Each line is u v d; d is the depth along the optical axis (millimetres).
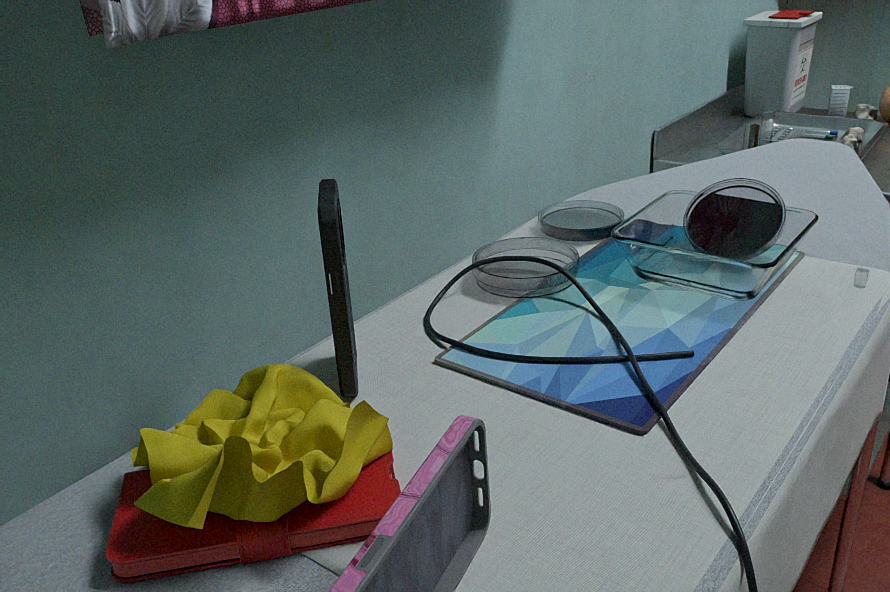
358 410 469
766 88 1531
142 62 603
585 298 726
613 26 1163
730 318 679
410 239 904
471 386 612
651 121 1339
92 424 639
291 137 733
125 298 636
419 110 866
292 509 472
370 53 789
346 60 766
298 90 727
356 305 857
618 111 1236
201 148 660
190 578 451
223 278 709
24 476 603
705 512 475
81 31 562
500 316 704
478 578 439
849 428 646
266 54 691
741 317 679
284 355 789
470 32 905
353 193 814
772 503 489
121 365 647
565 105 1106
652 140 1359
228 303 719
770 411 562
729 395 583
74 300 603
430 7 842
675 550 449
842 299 705
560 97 1091
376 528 359
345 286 561
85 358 621
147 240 640
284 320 778
